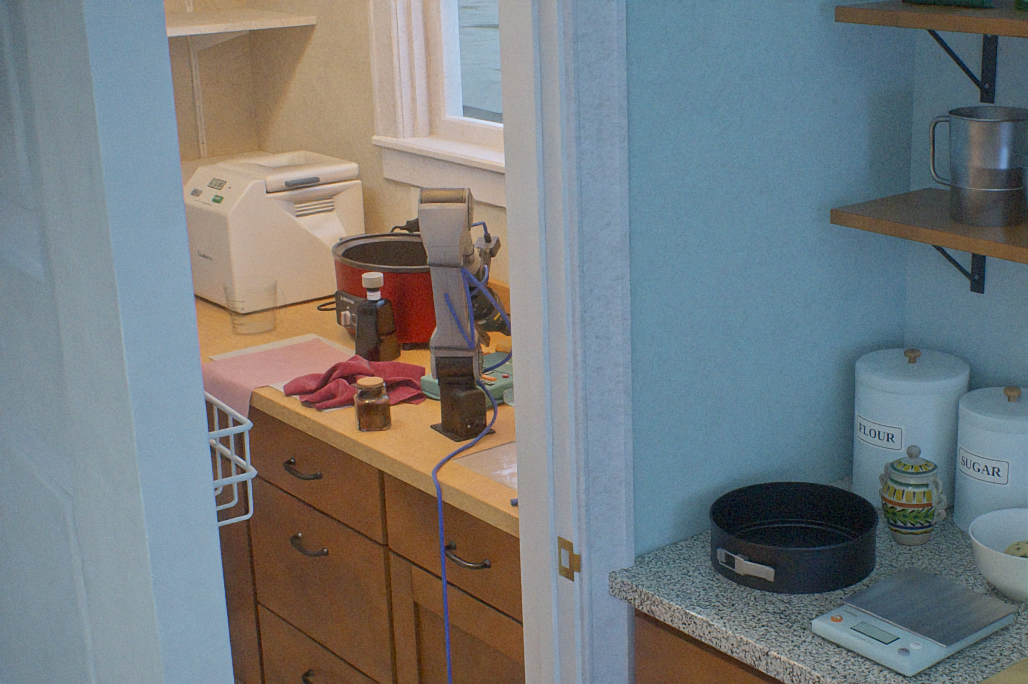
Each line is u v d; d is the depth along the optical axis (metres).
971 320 2.401
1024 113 2.171
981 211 2.131
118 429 0.728
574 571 2.130
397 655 2.786
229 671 0.769
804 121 2.243
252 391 2.932
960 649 1.917
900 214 2.219
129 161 0.680
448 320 2.603
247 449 0.978
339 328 3.314
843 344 2.412
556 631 2.185
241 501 3.146
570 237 1.995
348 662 2.950
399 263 3.378
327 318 3.388
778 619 2.016
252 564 3.183
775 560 2.076
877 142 2.361
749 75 2.149
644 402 2.152
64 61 0.688
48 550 0.901
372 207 3.653
